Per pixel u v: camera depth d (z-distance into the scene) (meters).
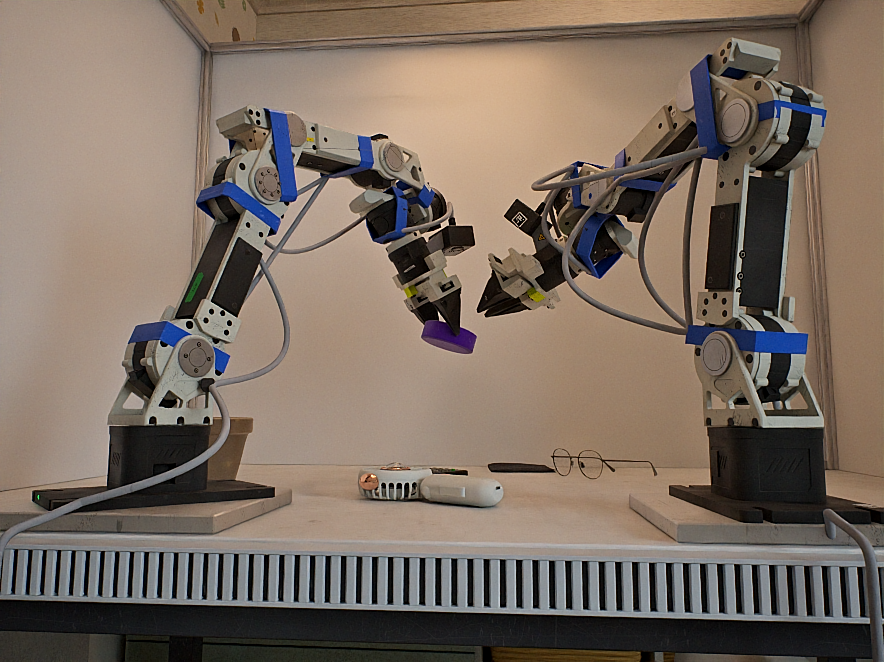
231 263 0.770
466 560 0.536
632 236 0.914
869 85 1.210
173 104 1.435
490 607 0.530
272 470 1.301
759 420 0.627
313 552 0.546
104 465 1.177
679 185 1.451
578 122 1.488
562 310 1.441
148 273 1.328
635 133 1.473
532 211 0.978
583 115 1.489
